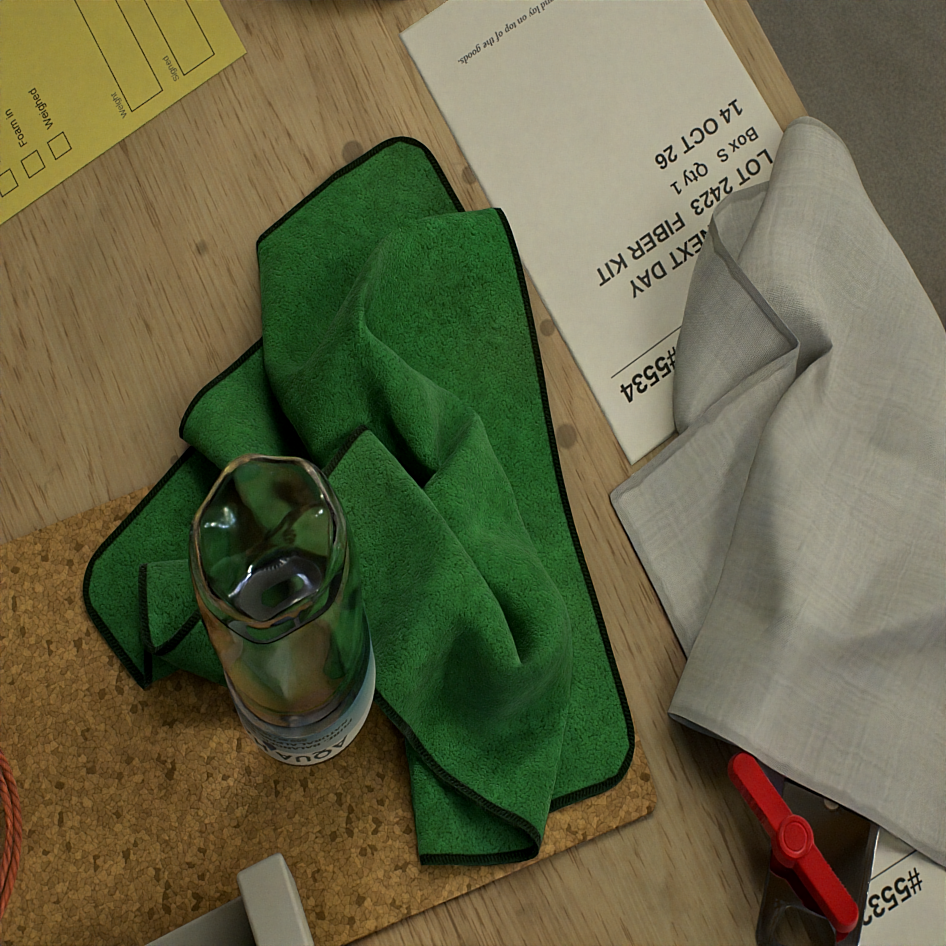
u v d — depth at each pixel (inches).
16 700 34.73
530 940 33.57
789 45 78.51
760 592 34.22
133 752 34.44
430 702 33.74
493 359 36.27
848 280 36.65
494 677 32.96
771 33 78.67
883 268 36.76
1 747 34.50
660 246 37.10
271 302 36.32
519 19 38.49
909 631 33.89
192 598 34.45
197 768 34.35
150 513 35.57
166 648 33.77
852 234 36.53
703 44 38.28
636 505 35.61
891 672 34.10
